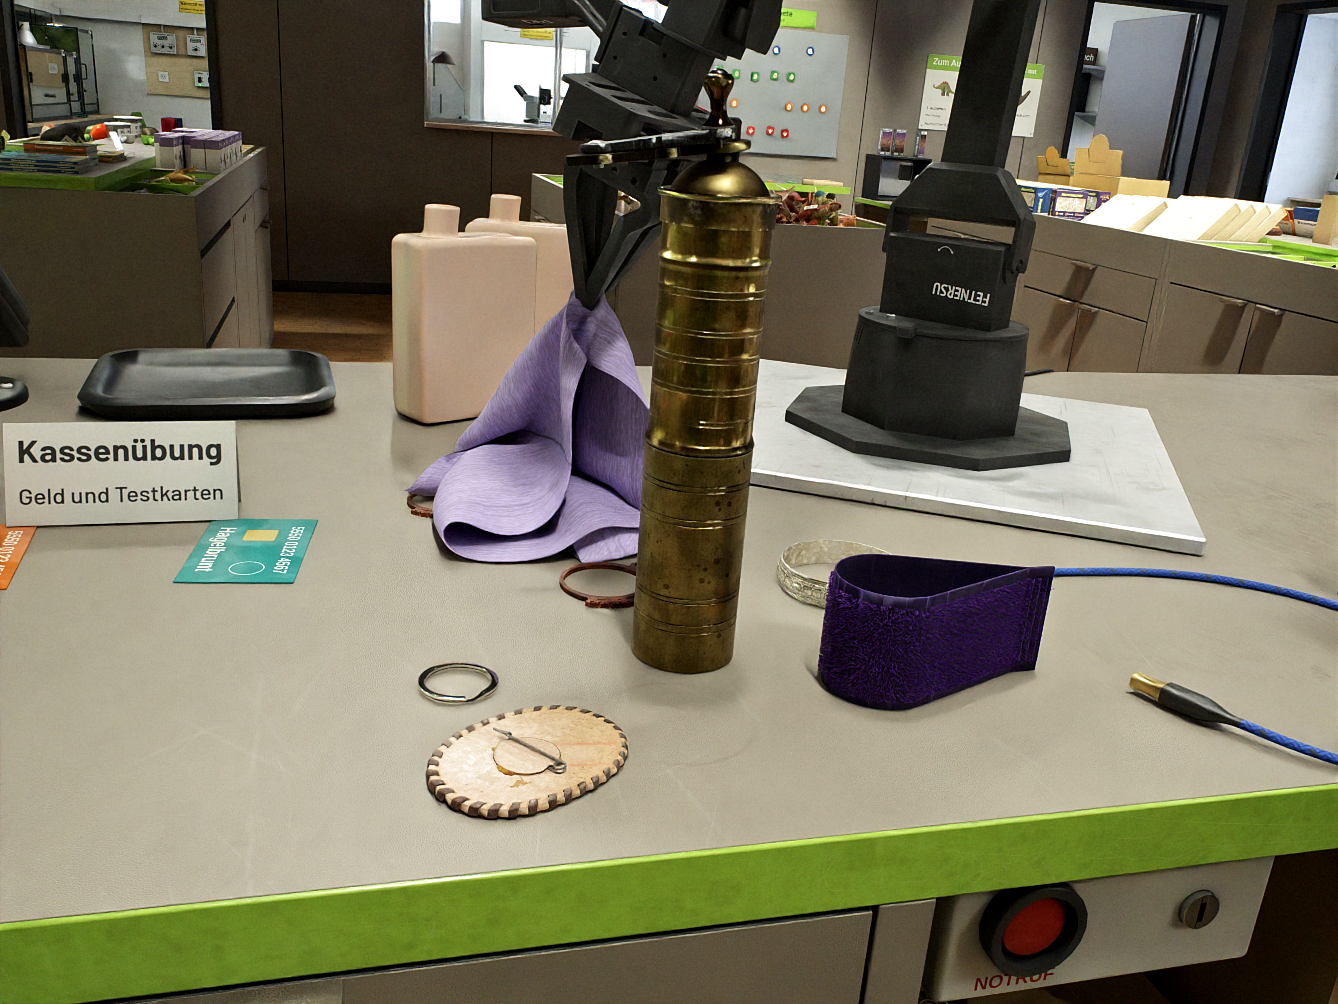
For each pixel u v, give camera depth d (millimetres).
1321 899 785
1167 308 3873
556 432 680
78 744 395
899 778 413
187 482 598
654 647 477
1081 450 827
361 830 361
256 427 772
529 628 508
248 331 4170
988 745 439
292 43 6383
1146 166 8498
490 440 709
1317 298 3269
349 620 503
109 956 321
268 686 443
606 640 502
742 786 400
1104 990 910
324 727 417
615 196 623
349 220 6775
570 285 904
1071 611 571
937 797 403
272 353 927
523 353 655
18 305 810
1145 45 8515
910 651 452
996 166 788
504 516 611
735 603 481
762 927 379
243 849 348
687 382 438
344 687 446
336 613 508
